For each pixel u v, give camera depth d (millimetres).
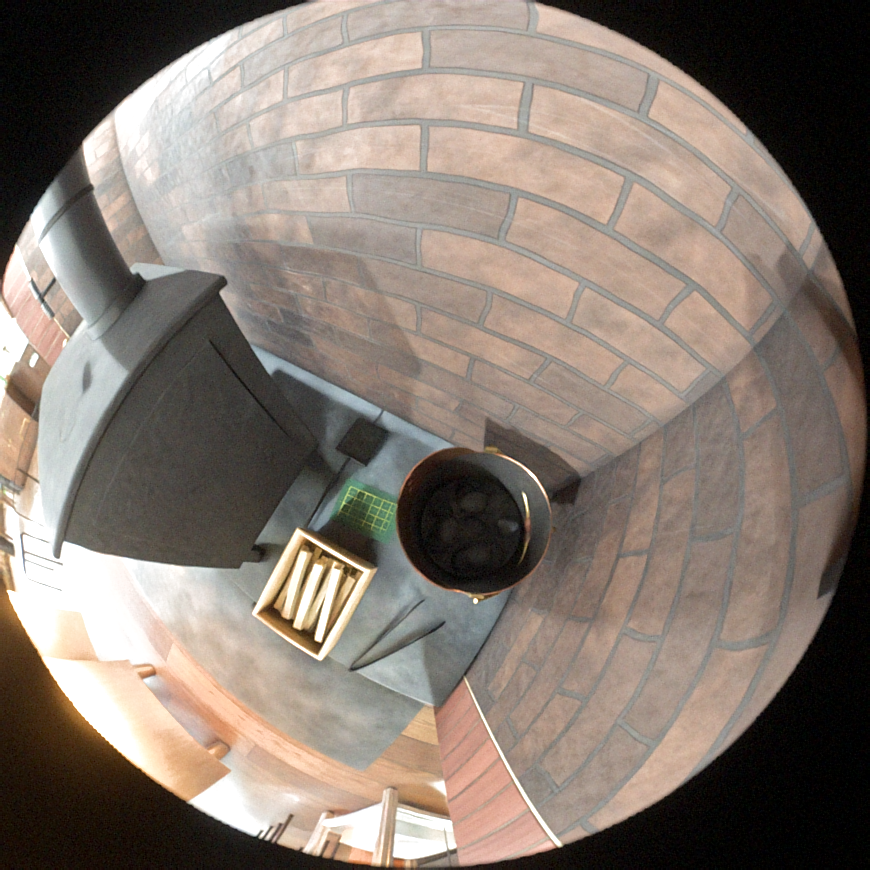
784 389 96
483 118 148
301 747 424
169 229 520
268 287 604
